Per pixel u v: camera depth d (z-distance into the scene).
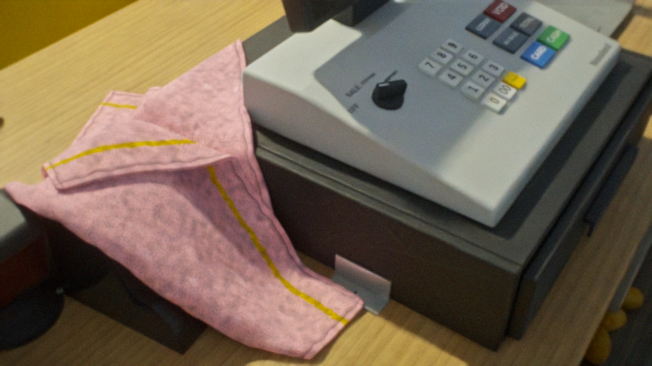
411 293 0.673
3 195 0.626
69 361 0.640
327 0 0.683
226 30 1.088
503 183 0.634
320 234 0.704
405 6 0.801
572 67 0.775
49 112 0.921
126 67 1.005
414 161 0.635
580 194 0.680
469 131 0.674
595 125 0.743
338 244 0.697
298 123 0.692
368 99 0.680
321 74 0.693
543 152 0.680
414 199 0.652
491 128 0.682
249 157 0.696
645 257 1.813
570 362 0.650
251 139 0.699
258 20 1.113
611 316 1.601
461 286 0.630
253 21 1.111
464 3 0.825
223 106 0.746
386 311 0.690
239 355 0.649
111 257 0.611
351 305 0.687
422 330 0.673
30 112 0.921
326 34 0.751
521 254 0.603
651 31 1.111
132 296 0.636
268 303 0.675
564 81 0.755
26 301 0.660
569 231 0.645
